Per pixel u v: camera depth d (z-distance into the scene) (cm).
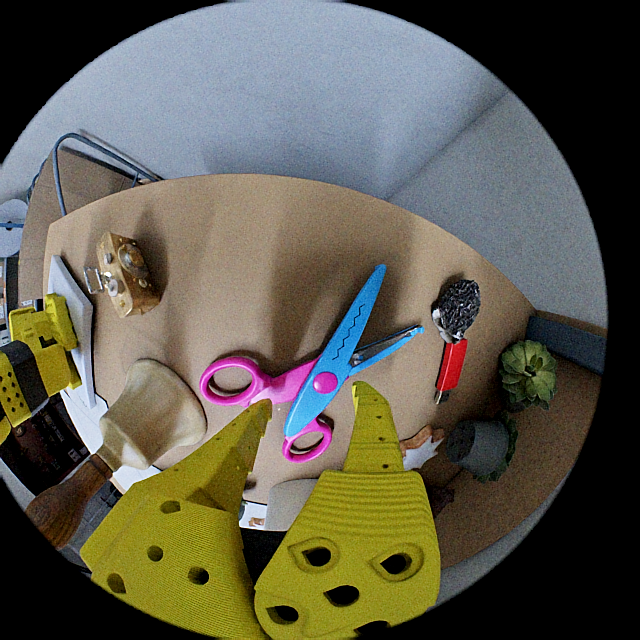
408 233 7.9
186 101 19.7
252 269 9.0
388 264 8.3
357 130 29.7
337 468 11.3
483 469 5.1
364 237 8.2
